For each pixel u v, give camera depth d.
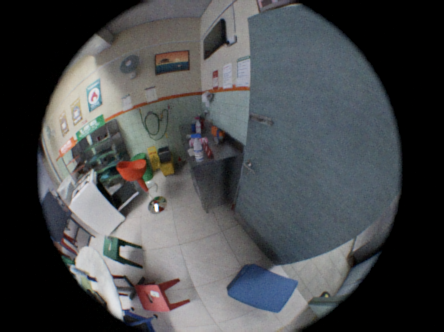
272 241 0.744
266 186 0.661
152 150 2.023
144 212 1.383
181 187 1.870
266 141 0.547
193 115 2.020
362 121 0.089
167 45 0.880
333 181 0.264
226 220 1.367
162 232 1.165
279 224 0.628
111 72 0.654
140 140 1.799
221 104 1.215
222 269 0.824
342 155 0.209
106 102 0.967
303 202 0.427
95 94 0.682
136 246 0.821
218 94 1.200
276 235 0.681
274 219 0.667
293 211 0.498
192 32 0.823
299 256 0.463
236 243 1.092
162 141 2.048
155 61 1.018
